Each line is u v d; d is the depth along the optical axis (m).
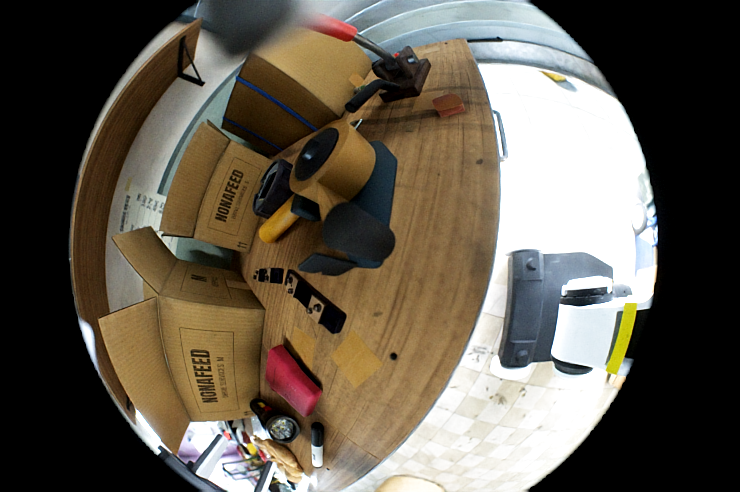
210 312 0.184
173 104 0.178
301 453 0.138
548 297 0.371
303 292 0.189
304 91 0.208
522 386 0.379
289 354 0.179
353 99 0.137
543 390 0.279
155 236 0.190
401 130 0.176
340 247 0.107
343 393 0.137
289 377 0.147
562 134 0.399
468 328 0.096
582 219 0.356
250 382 0.230
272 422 0.135
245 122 0.302
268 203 0.252
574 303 0.118
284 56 0.143
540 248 0.431
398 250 0.145
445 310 0.110
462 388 0.578
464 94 0.130
